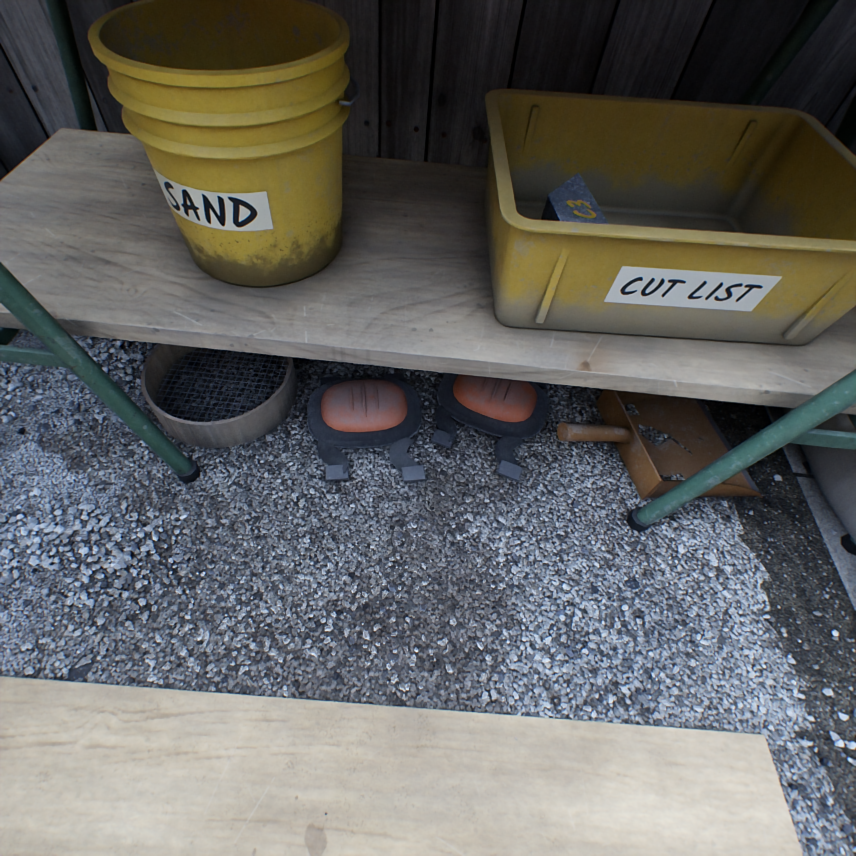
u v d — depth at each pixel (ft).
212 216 1.756
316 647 2.131
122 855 1.695
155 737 1.900
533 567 2.374
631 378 1.843
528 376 1.889
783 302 1.766
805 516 2.647
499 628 2.208
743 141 2.221
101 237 2.191
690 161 2.303
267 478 2.611
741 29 2.504
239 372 3.040
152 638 2.123
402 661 2.110
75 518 2.447
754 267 1.641
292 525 2.454
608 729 1.984
